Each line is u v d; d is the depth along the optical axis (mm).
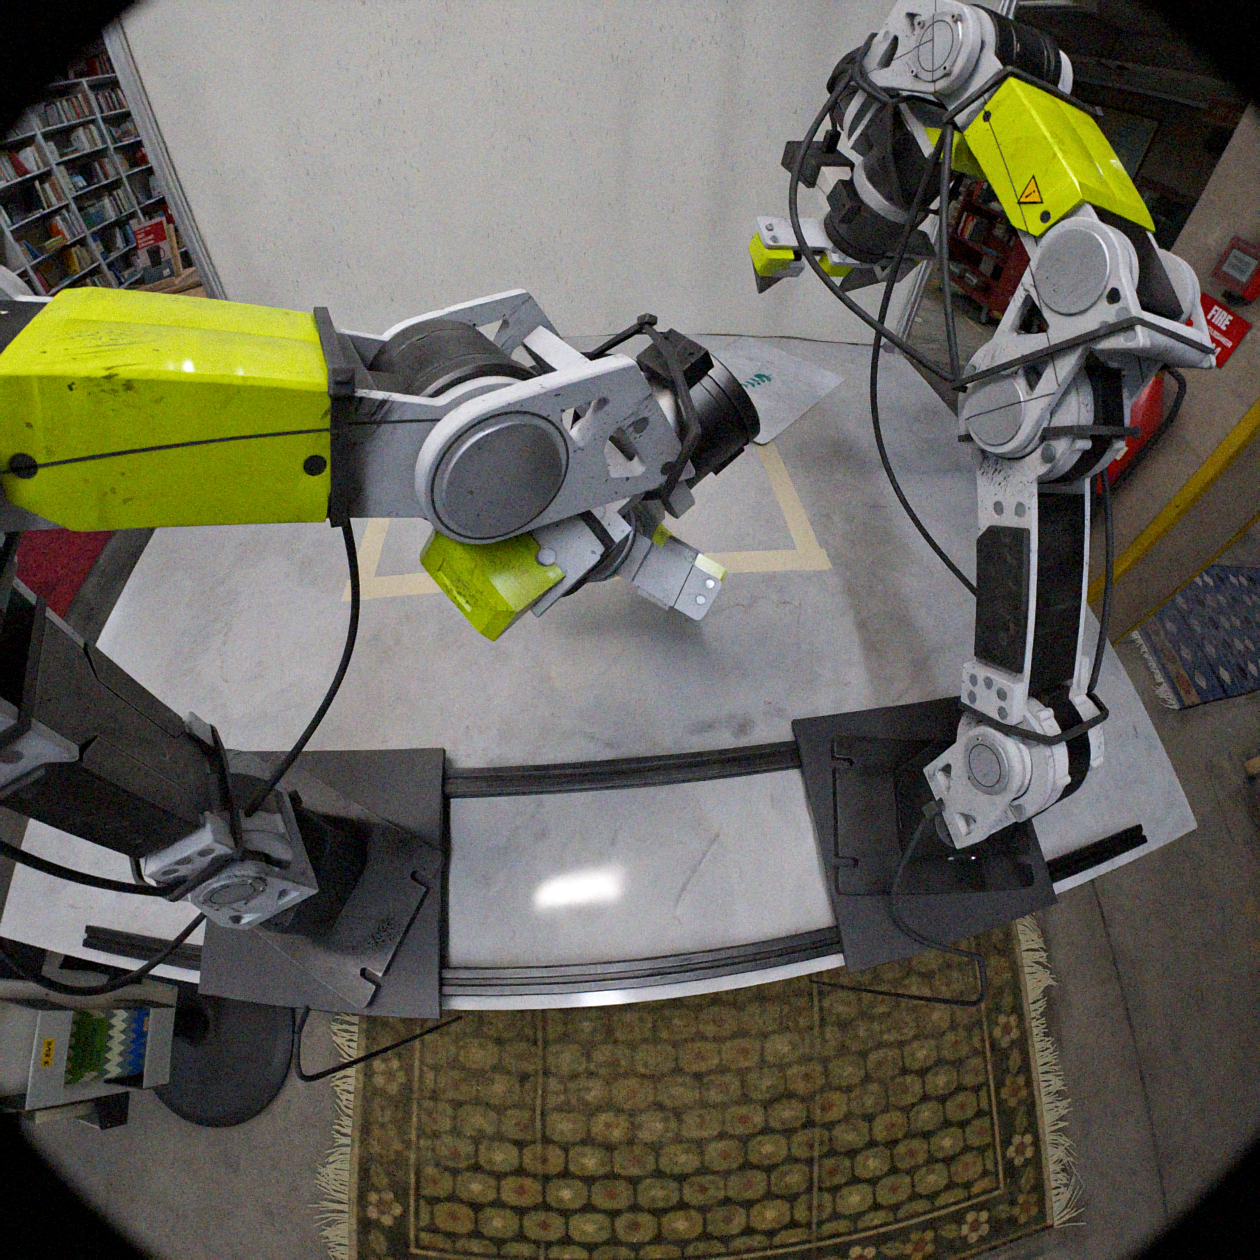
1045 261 154
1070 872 338
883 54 180
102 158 2445
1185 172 2775
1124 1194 615
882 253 303
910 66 169
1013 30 128
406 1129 788
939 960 1035
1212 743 1358
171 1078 725
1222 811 1203
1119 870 1129
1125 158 3350
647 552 267
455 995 291
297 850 266
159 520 89
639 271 757
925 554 565
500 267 718
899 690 461
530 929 338
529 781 383
